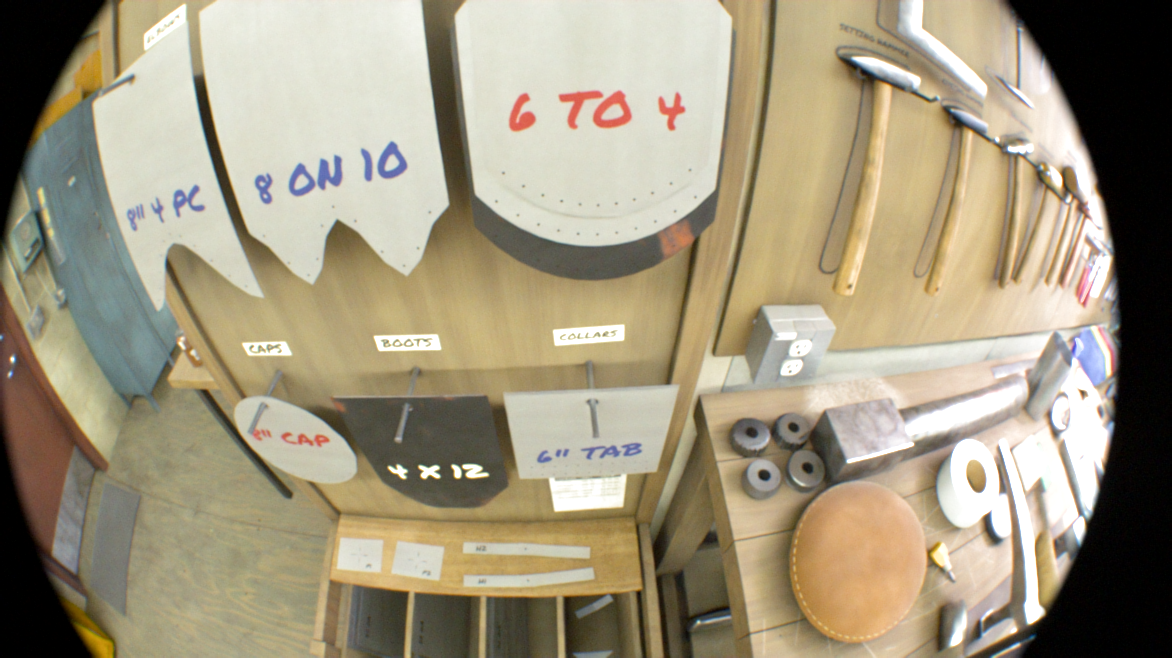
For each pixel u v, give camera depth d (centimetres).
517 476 81.6
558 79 30.1
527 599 120.1
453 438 61.0
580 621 115.0
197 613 106.5
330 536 93.5
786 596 48.4
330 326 55.2
